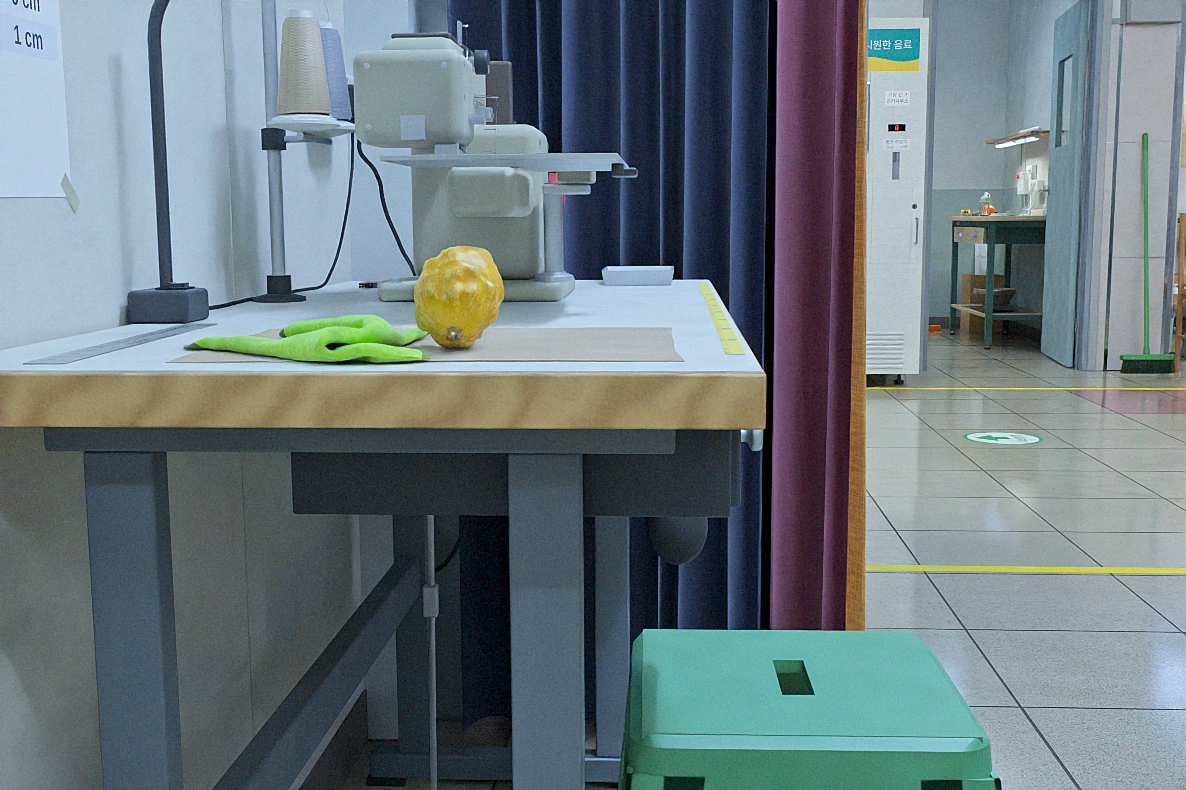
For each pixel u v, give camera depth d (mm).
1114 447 4881
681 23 2018
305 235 1810
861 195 2285
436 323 904
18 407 833
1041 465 4539
